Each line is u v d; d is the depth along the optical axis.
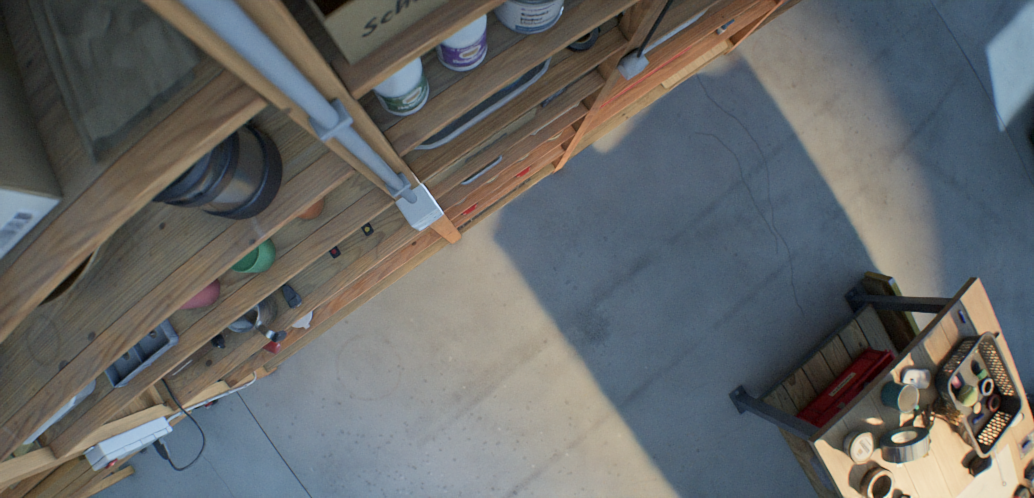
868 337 2.128
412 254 1.847
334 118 0.448
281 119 0.670
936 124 2.356
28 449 1.016
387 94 0.643
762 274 2.318
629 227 2.324
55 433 0.932
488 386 2.293
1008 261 2.327
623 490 2.275
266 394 2.286
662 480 2.277
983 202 2.340
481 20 0.639
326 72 0.411
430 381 2.293
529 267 2.315
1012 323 2.312
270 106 0.671
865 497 1.489
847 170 2.341
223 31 0.256
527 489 2.274
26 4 0.384
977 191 2.342
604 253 2.319
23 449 1.009
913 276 2.321
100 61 0.352
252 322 1.449
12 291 0.373
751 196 2.333
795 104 2.353
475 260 2.315
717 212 2.329
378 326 2.302
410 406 2.287
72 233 0.375
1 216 0.329
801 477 2.278
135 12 0.353
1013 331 2.310
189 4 0.224
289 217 0.666
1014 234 2.334
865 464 1.512
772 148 2.343
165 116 0.380
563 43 0.741
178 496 2.260
